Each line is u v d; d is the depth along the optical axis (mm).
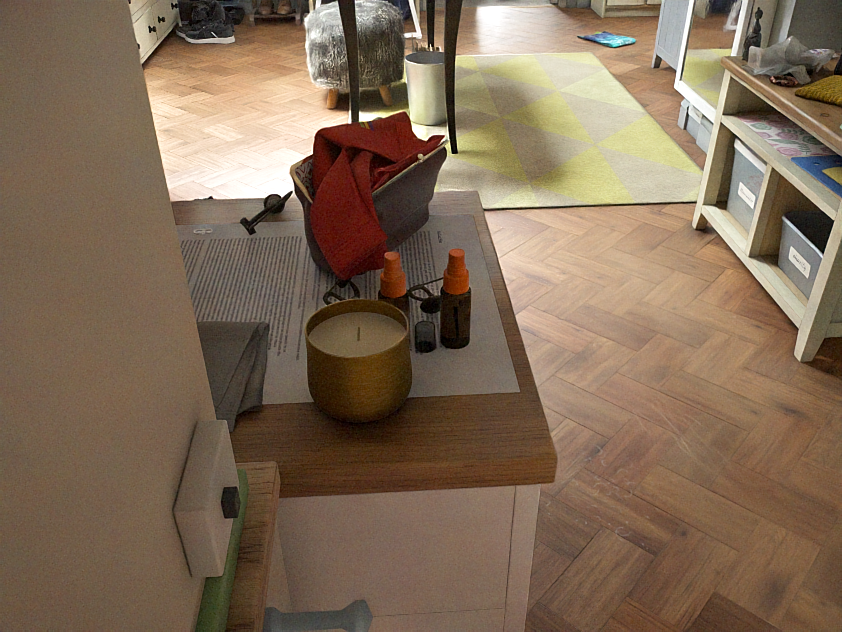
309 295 832
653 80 3945
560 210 2681
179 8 5217
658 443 1698
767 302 2176
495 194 2781
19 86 242
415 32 4675
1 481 220
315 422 660
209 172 2984
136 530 334
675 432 1727
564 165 3001
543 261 2381
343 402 632
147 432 355
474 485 634
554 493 1576
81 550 274
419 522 658
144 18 4138
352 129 858
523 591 721
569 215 2648
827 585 1386
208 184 2889
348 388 624
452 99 3046
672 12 3834
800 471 1623
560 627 1319
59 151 270
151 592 351
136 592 330
